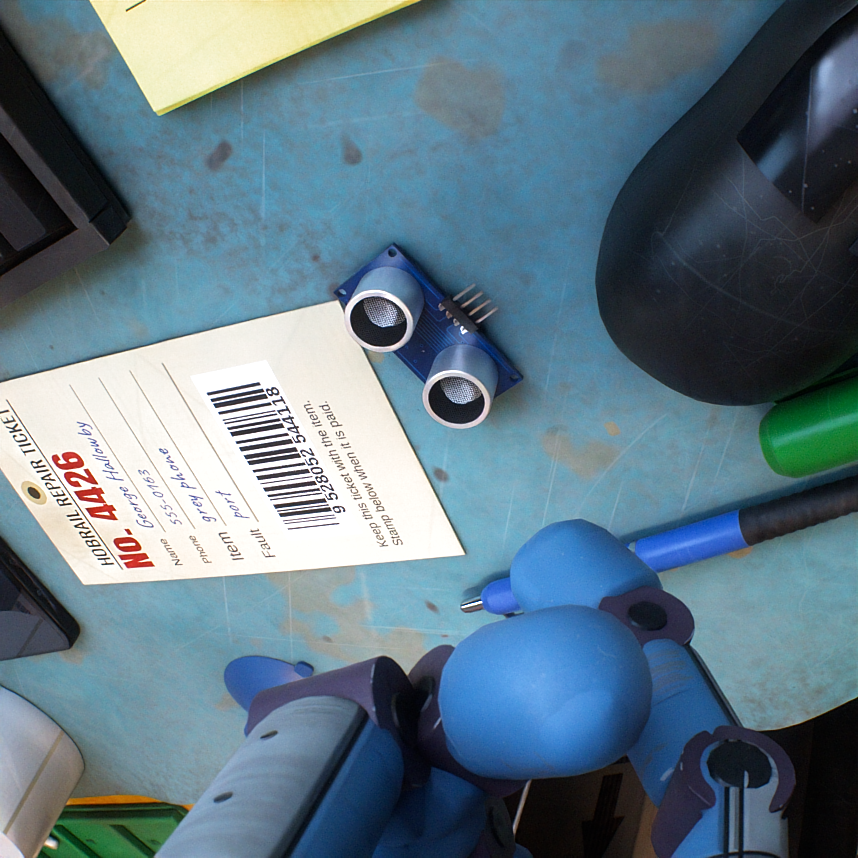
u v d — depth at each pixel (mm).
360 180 245
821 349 199
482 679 125
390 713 131
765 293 193
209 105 243
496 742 124
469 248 249
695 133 198
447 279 256
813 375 208
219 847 94
